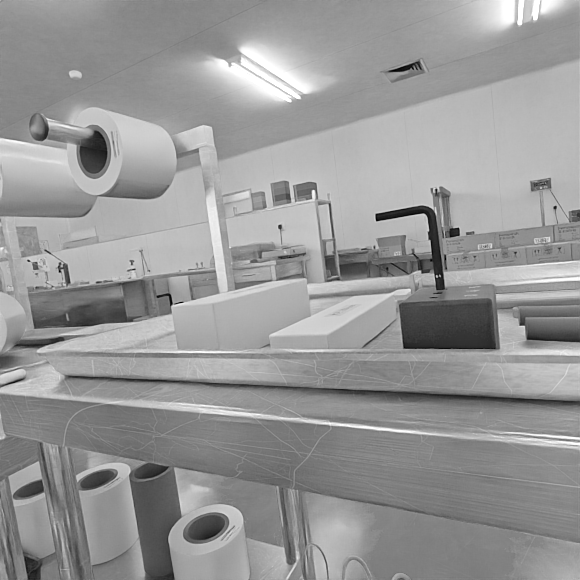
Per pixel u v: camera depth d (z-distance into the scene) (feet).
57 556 1.136
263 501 4.627
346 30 11.817
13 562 1.271
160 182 2.598
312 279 13.108
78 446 0.917
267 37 11.652
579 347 0.746
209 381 0.848
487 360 0.556
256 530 4.150
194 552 2.481
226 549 2.520
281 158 22.820
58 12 9.422
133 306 14.427
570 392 0.539
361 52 13.288
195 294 15.507
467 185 18.602
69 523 1.129
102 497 3.004
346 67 14.260
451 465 0.530
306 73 14.332
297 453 0.641
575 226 9.685
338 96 16.900
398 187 20.048
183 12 10.016
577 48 15.120
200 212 26.005
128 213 29.044
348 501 4.428
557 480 0.474
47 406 0.954
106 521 3.019
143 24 10.294
